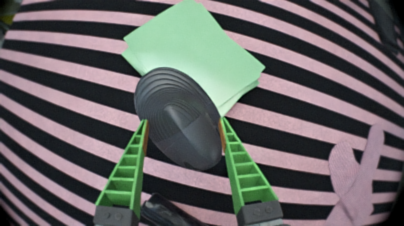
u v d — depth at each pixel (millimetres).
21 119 406
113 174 123
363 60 428
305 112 408
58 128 404
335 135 400
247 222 98
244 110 409
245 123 406
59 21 445
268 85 416
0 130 401
